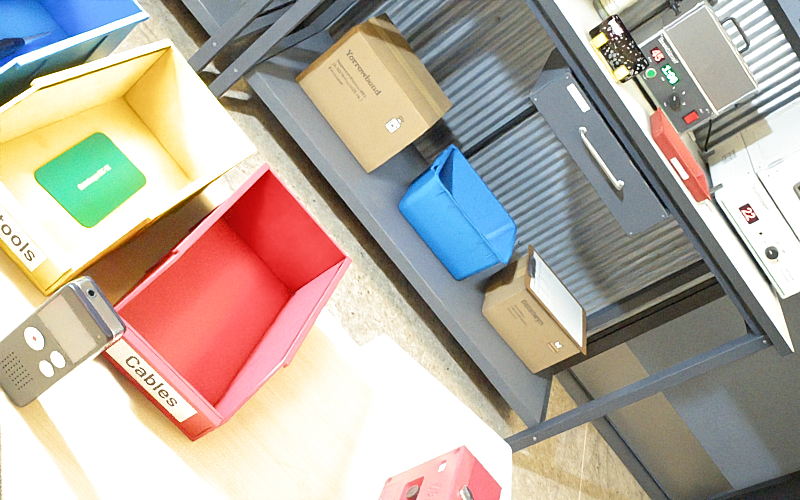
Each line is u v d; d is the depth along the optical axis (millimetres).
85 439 456
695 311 2721
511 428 2427
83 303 383
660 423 2987
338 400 654
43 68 507
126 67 553
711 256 1809
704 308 2706
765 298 1876
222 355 569
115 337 390
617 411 3017
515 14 2286
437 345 2317
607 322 2698
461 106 2466
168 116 614
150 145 618
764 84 2186
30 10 585
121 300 494
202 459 515
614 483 2833
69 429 451
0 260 469
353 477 623
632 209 1786
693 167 1865
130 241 540
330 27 2461
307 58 2186
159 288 553
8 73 462
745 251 1997
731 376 2805
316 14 2454
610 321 2692
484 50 2363
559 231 2579
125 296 500
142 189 587
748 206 1912
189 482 499
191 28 2105
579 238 2570
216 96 1968
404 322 2234
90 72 504
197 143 618
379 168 2206
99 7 585
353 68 2006
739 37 2147
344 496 604
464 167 2306
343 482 611
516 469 2330
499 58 2358
